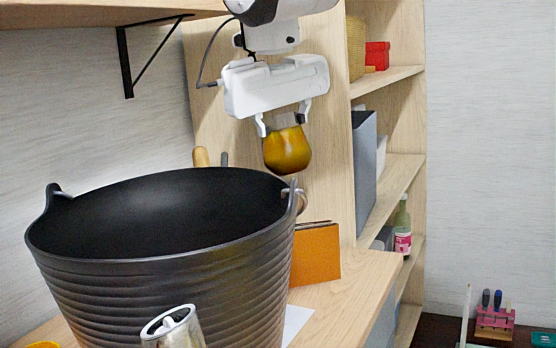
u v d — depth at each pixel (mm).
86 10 540
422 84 1693
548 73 1534
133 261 378
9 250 639
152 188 685
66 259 388
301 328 632
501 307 1861
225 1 556
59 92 711
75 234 593
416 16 1629
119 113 837
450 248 1902
